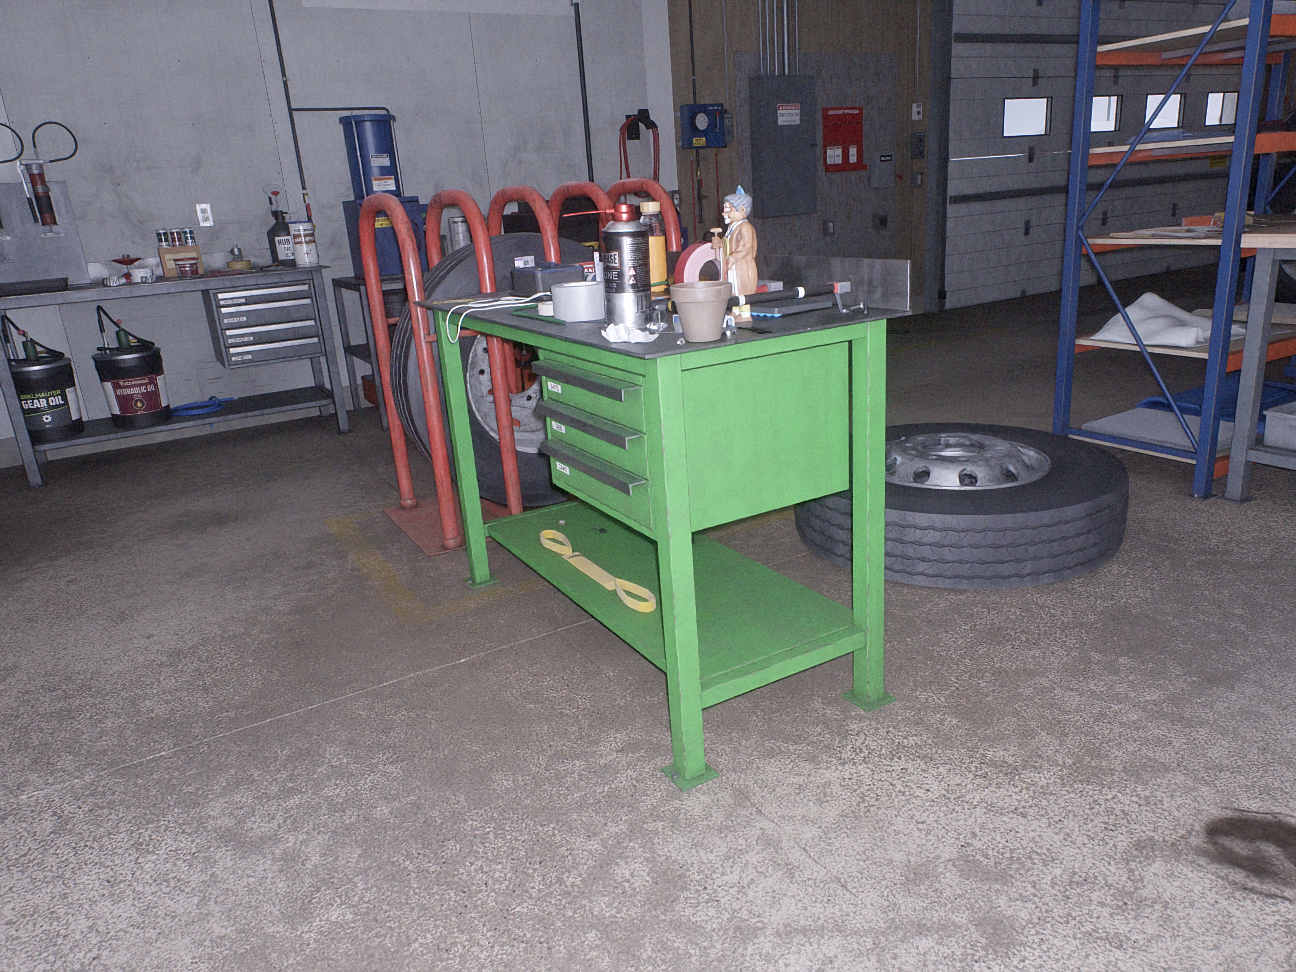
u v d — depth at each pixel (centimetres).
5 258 450.4
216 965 152.2
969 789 181.7
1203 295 779.6
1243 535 291.8
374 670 245.3
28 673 257.9
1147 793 177.2
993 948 144.6
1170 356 555.7
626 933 152.4
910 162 751.1
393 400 360.2
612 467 187.9
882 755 194.1
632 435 174.7
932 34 731.9
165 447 507.7
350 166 502.6
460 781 195.5
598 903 159.3
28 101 458.6
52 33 457.3
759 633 209.5
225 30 492.9
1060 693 212.3
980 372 549.8
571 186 349.4
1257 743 189.8
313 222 535.9
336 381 503.3
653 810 182.0
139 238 494.8
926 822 173.3
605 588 239.3
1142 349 334.0
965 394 498.9
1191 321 346.2
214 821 188.5
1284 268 645.1
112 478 452.4
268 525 367.1
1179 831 166.8
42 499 425.1
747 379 180.4
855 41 697.0
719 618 218.2
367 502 387.1
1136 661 223.5
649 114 608.9
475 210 309.4
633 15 604.5
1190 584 261.3
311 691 236.9
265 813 189.8
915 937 147.6
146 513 393.5
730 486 184.4
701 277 235.0
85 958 155.8
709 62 639.8
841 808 178.8
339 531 354.2
